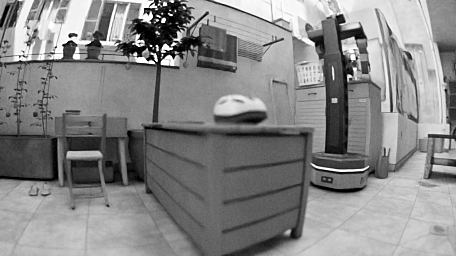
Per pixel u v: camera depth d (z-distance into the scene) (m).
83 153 1.029
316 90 2.170
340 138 1.363
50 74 1.238
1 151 0.881
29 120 1.270
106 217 0.846
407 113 2.476
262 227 0.650
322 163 1.408
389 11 4.518
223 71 2.367
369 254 0.528
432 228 0.501
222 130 0.531
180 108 2.114
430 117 3.735
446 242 0.349
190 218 0.669
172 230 0.826
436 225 0.505
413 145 3.018
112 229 0.745
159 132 0.979
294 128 0.680
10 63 1.063
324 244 0.676
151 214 0.971
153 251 0.640
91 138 1.643
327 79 1.438
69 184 0.913
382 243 0.569
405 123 2.131
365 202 1.049
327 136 1.452
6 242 0.336
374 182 1.450
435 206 0.692
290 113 2.998
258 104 0.707
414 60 4.037
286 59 2.938
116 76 1.745
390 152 1.778
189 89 2.157
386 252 0.500
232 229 0.589
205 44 1.636
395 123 1.728
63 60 1.425
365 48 1.338
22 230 0.469
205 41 1.985
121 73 1.769
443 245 0.346
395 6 4.243
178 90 2.093
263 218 0.649
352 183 1.271
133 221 0.861
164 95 2.017
